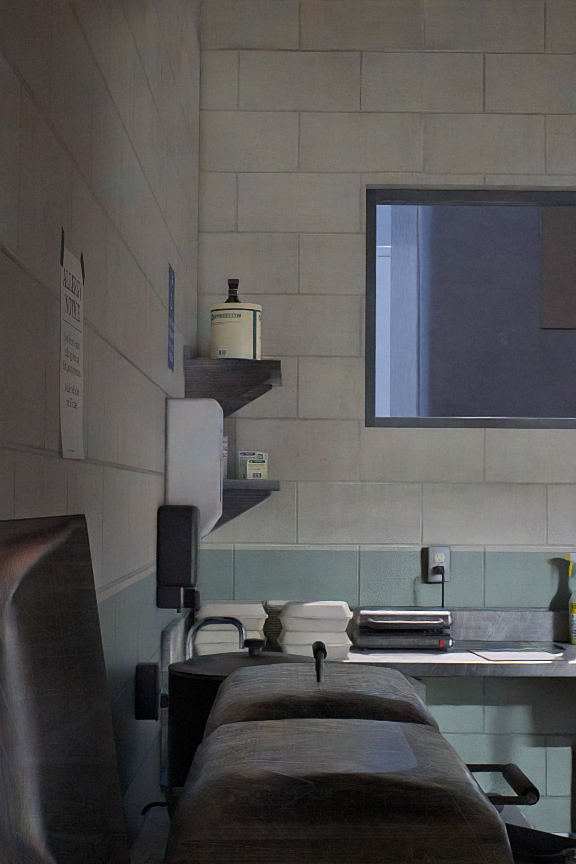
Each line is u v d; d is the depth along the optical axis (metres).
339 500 4.993
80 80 2.168
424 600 4.979
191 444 3.734
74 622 1.365
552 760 4.957
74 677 1.362
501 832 1.489
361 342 5.014
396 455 4.999
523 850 2.254
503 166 5.039
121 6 2.684
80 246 2.187
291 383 5.009
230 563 4.984
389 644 4.600
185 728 2.840
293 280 5.023
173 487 3.730
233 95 5.049
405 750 1.694
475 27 5.059
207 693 2.812
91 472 2.333
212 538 4.987
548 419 5.084
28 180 1.743
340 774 1.550
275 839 1.473
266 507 4.991
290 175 5.038
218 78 5.052
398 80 5.051
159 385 3.567
